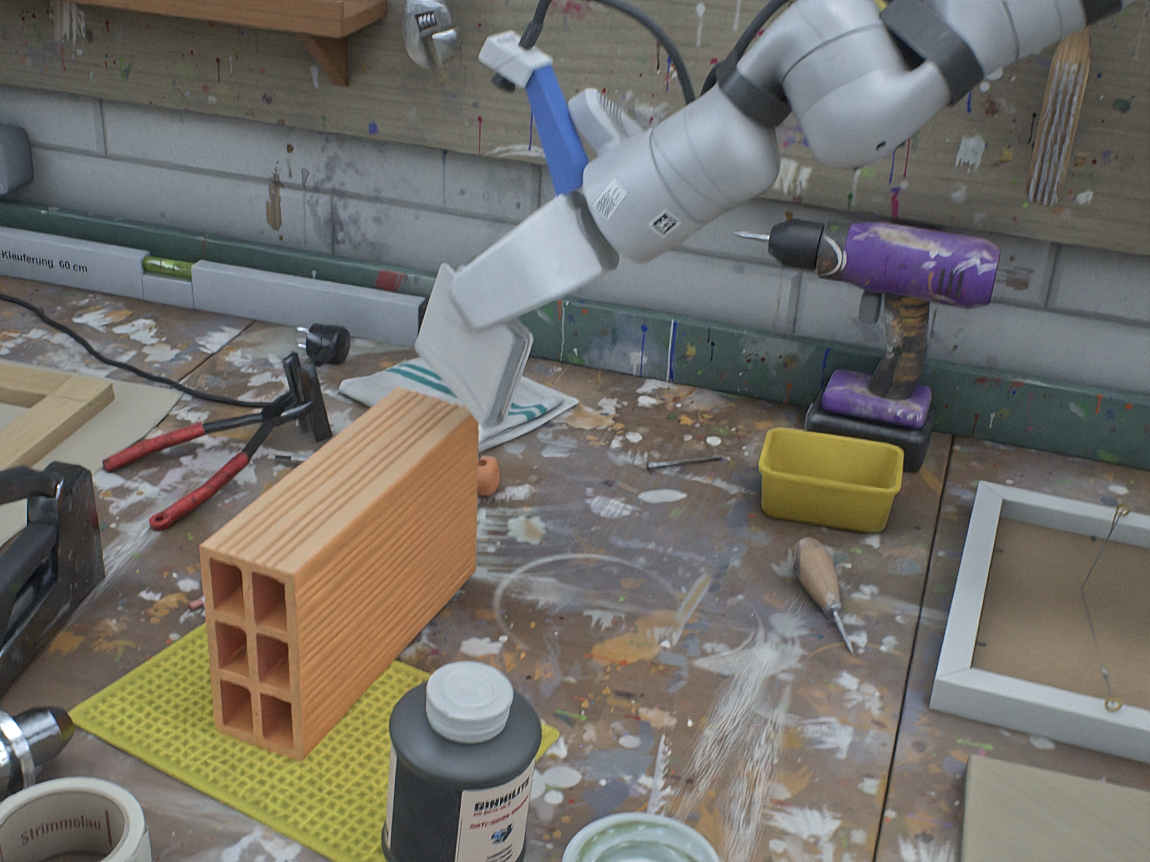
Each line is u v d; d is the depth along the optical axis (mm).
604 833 910
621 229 928
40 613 1050
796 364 1443
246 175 1568
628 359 1497
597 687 1062
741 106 883
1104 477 1370
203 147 1568
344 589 966
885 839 943
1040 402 1385
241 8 1332
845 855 928
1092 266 1341
